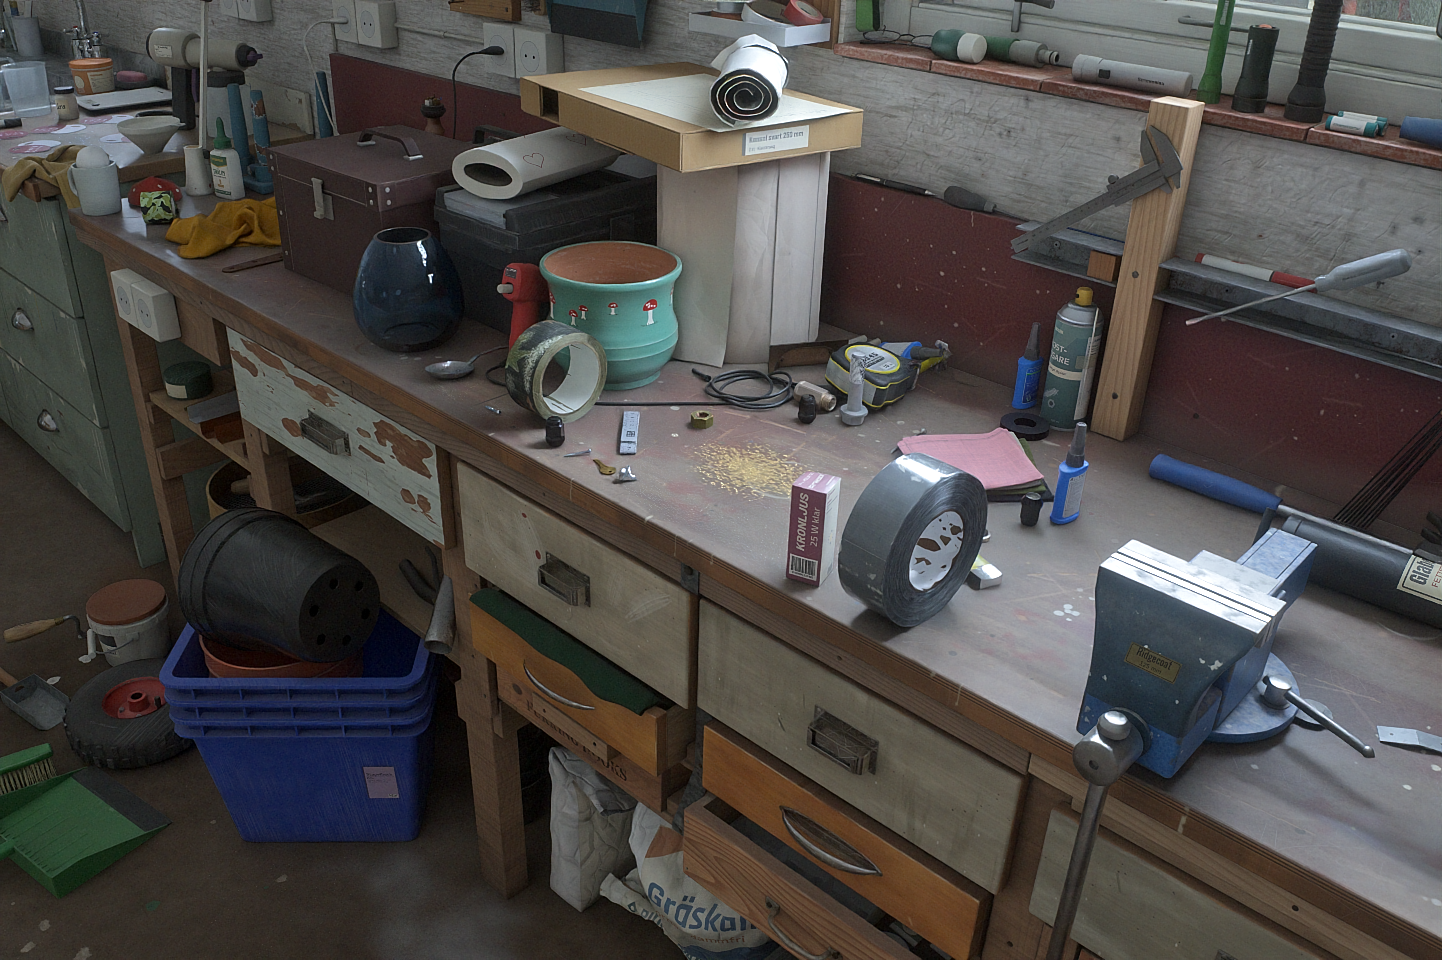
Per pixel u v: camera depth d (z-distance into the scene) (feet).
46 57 11.379
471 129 7.174
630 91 5.048
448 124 7.319
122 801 6.704
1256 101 4.121
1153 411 4.702
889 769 3.702
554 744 7.018
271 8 8.473
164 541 8.896
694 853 4.471
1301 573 3.490
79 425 8.573
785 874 4.152
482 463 4.723
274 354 5.792
